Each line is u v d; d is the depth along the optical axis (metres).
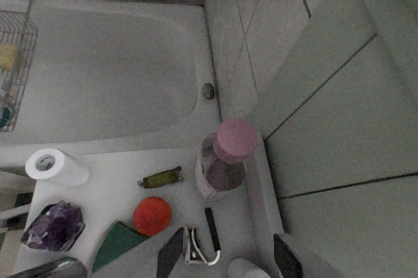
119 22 0.845
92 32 0.879
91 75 1.090
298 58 0.226
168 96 1.156
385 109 0.137
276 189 0.298
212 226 0.315
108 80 1.124
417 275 0.129
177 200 0.335
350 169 0.166
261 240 0.296
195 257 0.299
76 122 1.040
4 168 0.562
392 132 0.134
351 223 0.170
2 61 0.673
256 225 0.313
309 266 0.060
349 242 0.174
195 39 0.802
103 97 1.111
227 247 0.317
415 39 0.115
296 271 0.064
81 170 0.308
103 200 0.323
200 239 0.317
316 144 0.204
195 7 0.870
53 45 0.921
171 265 0.080
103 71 1.076
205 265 0.297
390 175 0.137
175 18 0.832
